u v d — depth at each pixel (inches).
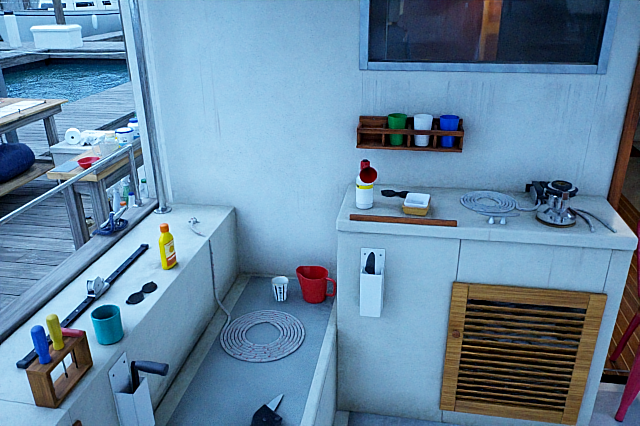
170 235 75.67
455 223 74.54
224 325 86.89
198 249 82.19
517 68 79.47
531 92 80.68
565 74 78.81
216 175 95.90
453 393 86.43
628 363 103.23
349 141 88.91
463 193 86.30
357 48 82.70
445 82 82.36
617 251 72.76
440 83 82.56
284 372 76.29
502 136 84.08
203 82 89.37
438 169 88.09
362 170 75.96
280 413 69.06
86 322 64.84
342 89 85.66
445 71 81.60
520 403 84.86
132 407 60.12
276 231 98.29
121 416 61.06
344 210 80.59
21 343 61.18
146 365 58.43
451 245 76.84
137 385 60.39
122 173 122.31
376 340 85.83
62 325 63.53
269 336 84.06
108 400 58.74
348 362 88.62
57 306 68.13
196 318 82.69
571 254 74.12
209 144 93.71
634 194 183.07
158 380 70.78
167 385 73.65
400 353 86.01
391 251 78.96
